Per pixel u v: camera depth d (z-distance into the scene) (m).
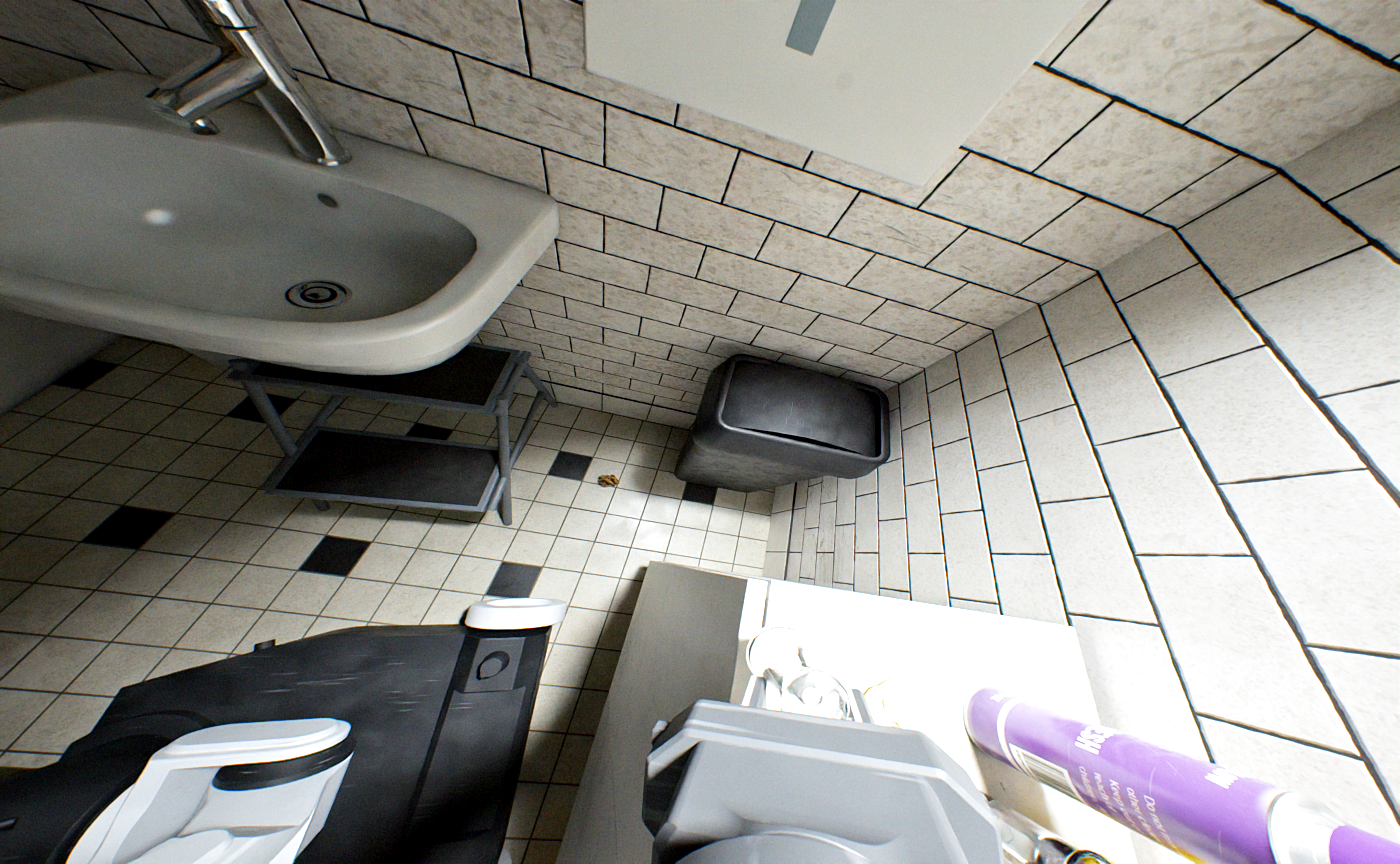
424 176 0.458
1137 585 0.349
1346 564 0.256
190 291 0.450
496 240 0.435
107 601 0.767
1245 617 0.287
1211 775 0.195
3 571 0.752
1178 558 0.331
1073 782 0.232
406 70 0.394
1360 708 0.234
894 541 0.663
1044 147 0.375
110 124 0.388
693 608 0.440
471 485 0.845
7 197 0.370
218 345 0.327
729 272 0.594
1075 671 0.348
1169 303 0.406
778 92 0.275
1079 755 0.234
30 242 0.385
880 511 0.728
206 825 0.424
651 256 0.586
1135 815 0.205
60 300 0.293
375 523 0.944
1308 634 0.260
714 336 0.764
